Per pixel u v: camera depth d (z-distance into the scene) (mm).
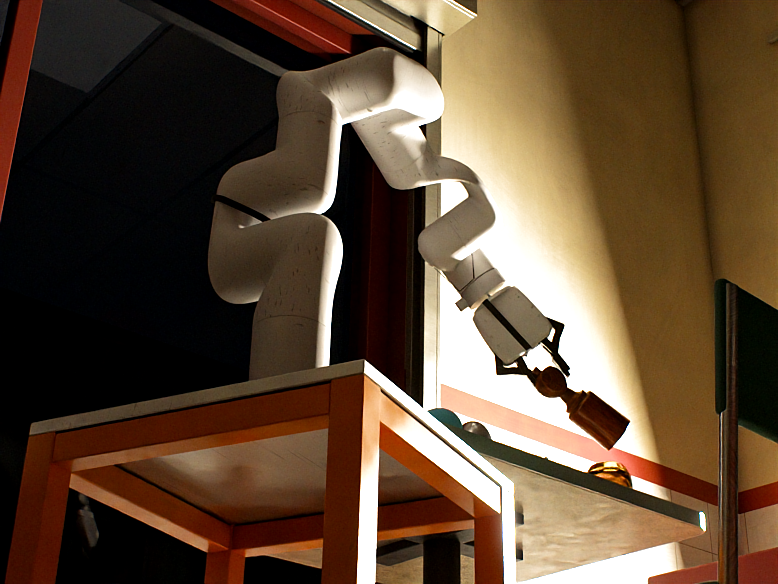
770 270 3619
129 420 1334
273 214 1632
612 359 3304
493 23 3486
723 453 1407
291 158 1615
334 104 1687
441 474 1364
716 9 4132
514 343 2028
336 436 1203
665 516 1930
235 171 1650
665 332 3509
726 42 4048
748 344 1489
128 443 1320
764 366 1502
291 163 1611
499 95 3386
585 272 3361
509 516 1502
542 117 3482
